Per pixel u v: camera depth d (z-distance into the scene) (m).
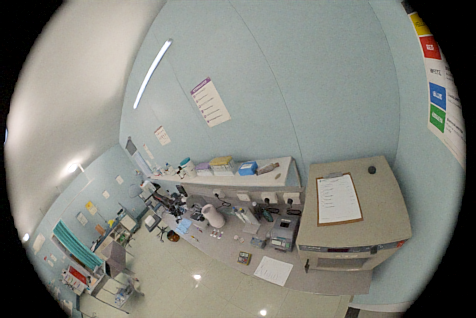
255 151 0.839
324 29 0.273
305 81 0.461
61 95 0.310
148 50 0.708
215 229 1.048
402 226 0.118
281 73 0.492
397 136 0.301
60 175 0.998
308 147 0.638
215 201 1.464
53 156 0.574
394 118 0.281
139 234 2.832
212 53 0.566
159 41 0.620
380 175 0.297
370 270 0.236
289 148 0.703
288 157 0.725
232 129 0.823
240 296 0.945
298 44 0.373
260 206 1.105
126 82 1.091
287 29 0.349
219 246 0.899
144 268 1.651
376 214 0.219
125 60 0.732
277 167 0.698
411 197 0.180
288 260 0.588
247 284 1.073
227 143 0.918
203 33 0.500
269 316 0.609
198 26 0.477
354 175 0.388
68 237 0.878
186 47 0.593
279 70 0.488
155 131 1.377
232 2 0.333
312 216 0.371
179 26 0.504
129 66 0.864
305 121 0.570
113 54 0.539
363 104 0.363
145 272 1.550
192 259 1.680
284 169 0.653
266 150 0.792
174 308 0.853
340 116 0.460
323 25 0.262
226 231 1.016
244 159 0.930
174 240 2.107
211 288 1.135
